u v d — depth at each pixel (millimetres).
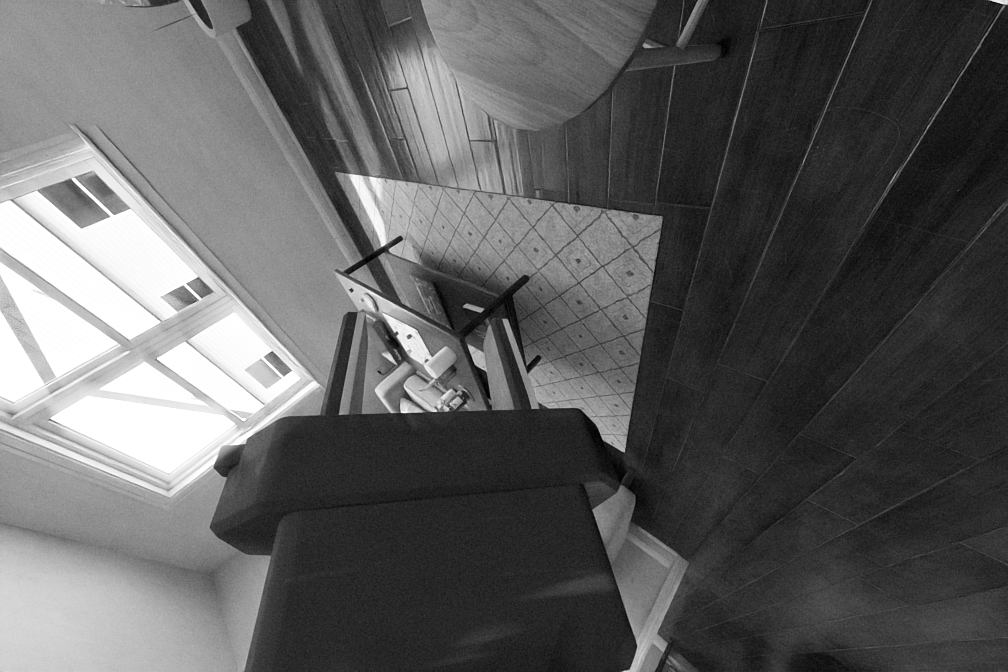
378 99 1277
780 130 595
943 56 446
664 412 1314
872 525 994
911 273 598
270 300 2265
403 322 1434
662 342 1092
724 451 1224
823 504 1069
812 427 923
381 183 1658
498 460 93
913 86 476
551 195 1019
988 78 435
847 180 578
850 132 542
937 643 1118
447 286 1556
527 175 1032
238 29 1655
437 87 1050
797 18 506
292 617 65
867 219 592
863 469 900
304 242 2282
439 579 74
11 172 1376
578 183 931
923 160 511
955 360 633
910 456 797
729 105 619
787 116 578
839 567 1203
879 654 1370
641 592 2042
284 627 64
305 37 1337
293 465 81
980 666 1057
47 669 1444
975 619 961
